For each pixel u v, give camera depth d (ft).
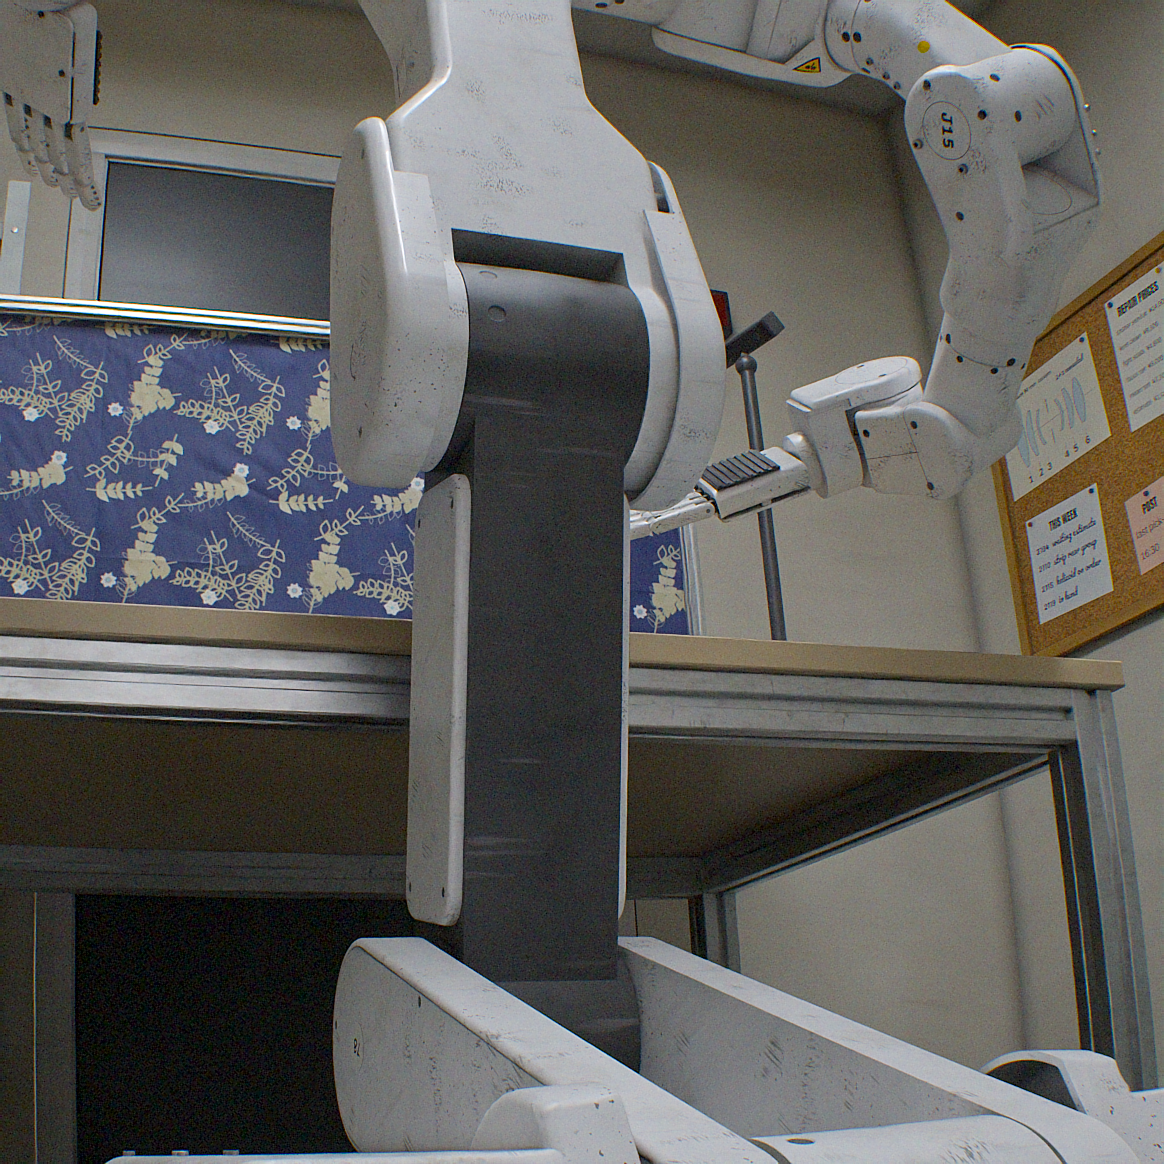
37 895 7.144
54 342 6.633
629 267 3.307
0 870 5.717
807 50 3.812
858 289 9.905
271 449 6.775
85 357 6.653
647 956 3.029
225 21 9.000
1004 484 9.094
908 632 9.178
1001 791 9.023
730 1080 2.660
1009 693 4.223
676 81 9.982
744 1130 2.596
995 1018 8.571
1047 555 8.675
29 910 7.109
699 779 5.154
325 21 9.230
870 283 9.958
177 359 6.777
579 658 3.102
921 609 9.263
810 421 4.279
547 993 2.993
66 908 7.177
